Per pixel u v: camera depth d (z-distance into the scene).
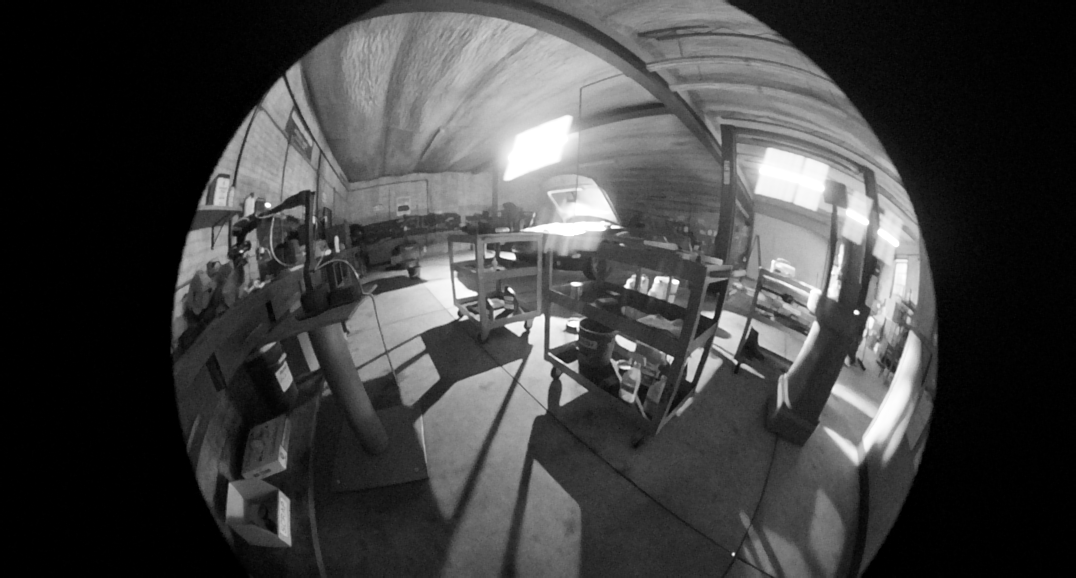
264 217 0.267
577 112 2.943
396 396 1.268
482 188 7.782
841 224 3.343
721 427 1.124
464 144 4.202
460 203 7.551
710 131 2.553
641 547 0.615
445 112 2.363
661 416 0.893
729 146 2.525
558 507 0.785
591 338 1.330
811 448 0.812
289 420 0.629
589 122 3.085
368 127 1.953
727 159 2.702
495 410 1.256
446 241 7.902
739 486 0.767
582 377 1.245
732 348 2.015
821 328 0.730
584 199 3.959
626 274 4.839
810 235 4.973
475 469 0.915
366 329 2.101
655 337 0.838
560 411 1.276
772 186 4.523
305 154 1.096
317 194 1.977
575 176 3.425
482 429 1.127
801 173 2.420
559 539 0.664
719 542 0.557
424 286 3.616
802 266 5.763
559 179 3.733
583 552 0.617
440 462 0.919
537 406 1.304
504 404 1.303
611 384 1.208
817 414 0.740
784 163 2.737
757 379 1.532
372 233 5.977
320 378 0.981
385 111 1.802
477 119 2.979
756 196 6.393
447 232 7.769
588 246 0.964
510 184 8.380
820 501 0.481
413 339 1.937
